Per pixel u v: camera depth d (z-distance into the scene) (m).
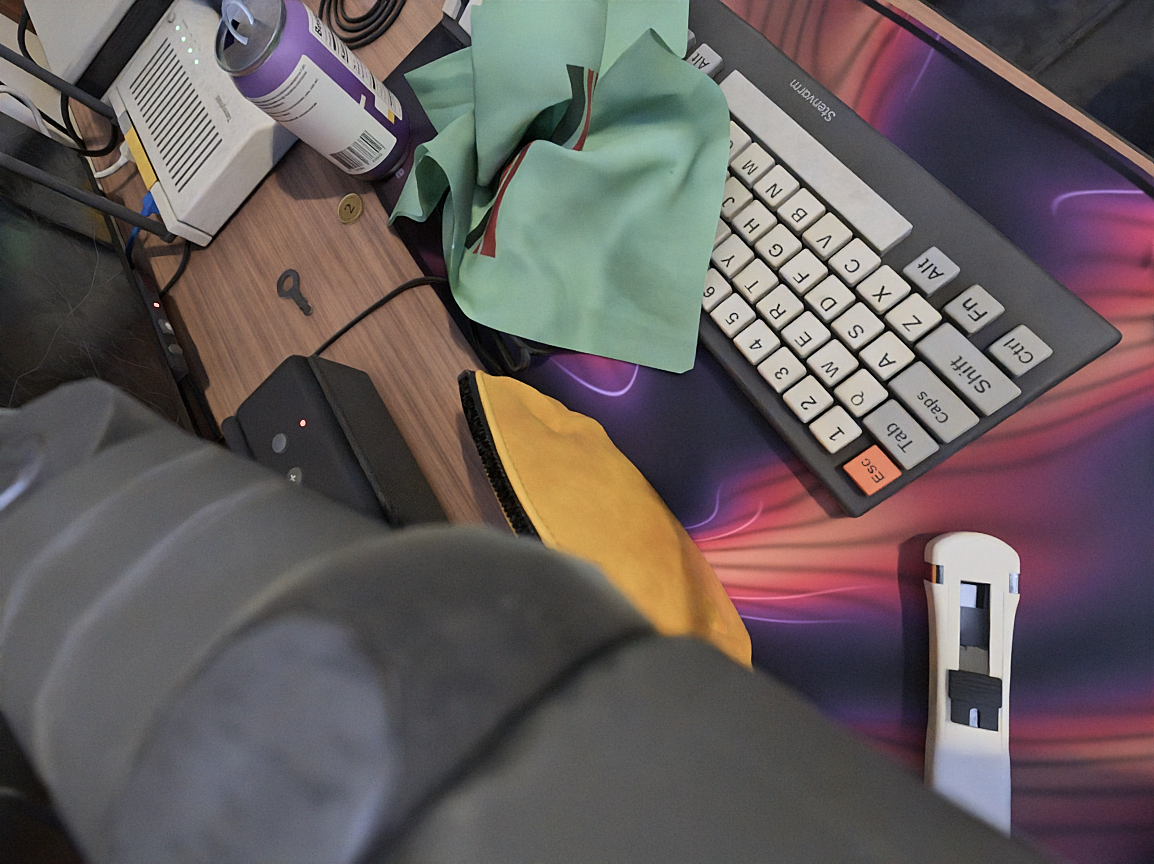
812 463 0.266
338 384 0.352
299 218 0.457
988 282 0.247
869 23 0.298
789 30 0.315
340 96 0.347
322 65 0.331
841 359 0.259
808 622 0.272
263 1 0.321
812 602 0.273
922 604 0.256
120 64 0.521
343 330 0.417
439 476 0.370
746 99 0.293
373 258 0.419
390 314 0.405
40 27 0.532
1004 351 0.235
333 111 0.350
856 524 0.270
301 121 0.349
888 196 0.267
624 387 0.325
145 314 0.424
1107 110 0.457
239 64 0.322
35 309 0.344
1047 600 0.239
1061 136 0.258
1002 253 0.246
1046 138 0.260
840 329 0.261
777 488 0.286
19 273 0.352
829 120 0.283
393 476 0.333
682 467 0.306
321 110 0.346
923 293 0.252
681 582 0.241
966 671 0.230
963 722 0.225
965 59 0.278
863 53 0.297
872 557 0.266
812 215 0.273
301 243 0.452
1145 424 0.233
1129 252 0.243
